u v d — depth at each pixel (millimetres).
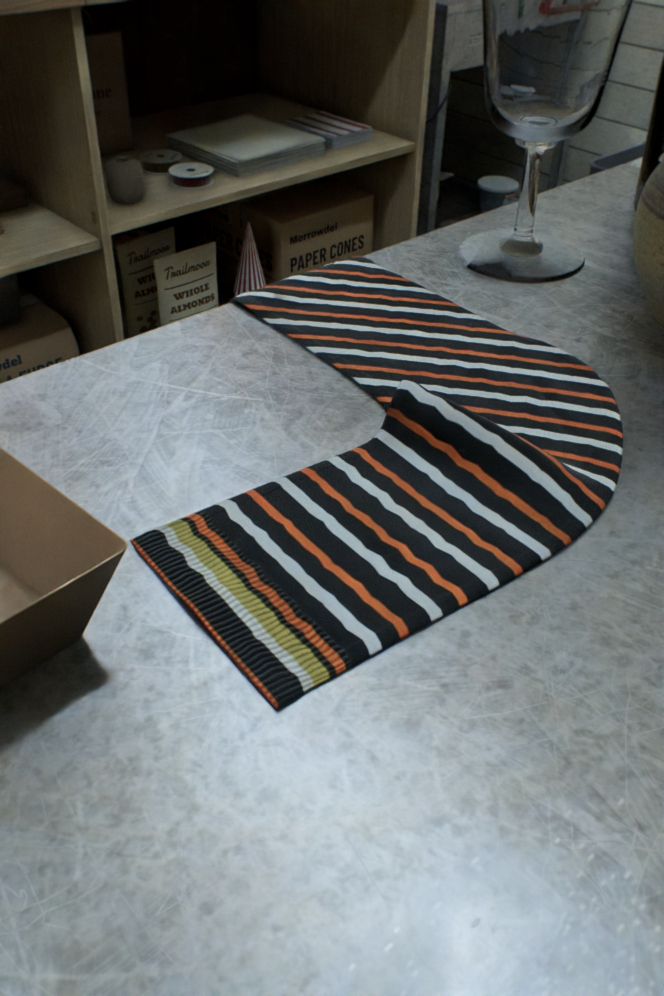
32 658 273
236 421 394
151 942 215
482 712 272
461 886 228
